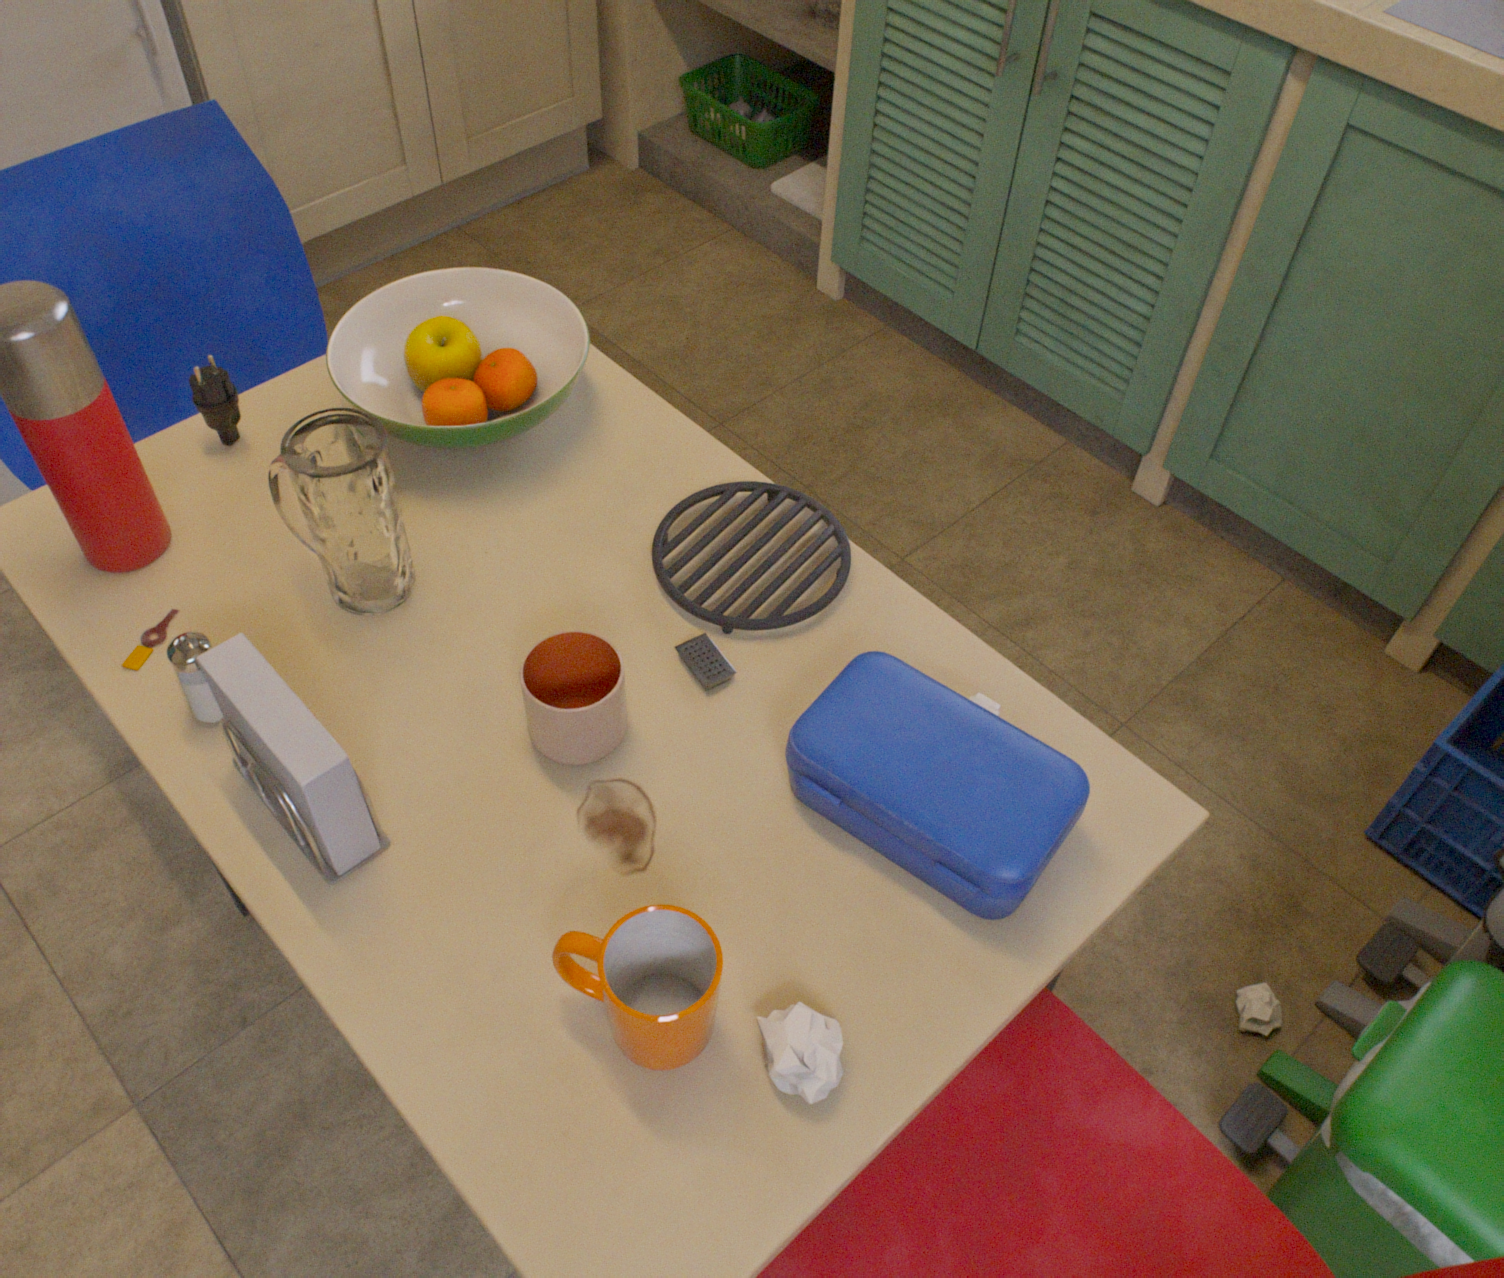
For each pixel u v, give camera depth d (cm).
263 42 222.1
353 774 89.4
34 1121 155.4
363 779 101.6
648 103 289.1
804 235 266.8
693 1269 79.0
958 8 205.5
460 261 273.0
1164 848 99.2
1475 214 162.3
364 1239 147.7
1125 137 194.0
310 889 95.2
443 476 124.2
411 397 128.6
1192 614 213.0
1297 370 192.8
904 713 97.8
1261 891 179.7
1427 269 170.4
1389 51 157.4
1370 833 184.0
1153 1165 111.2
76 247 150.4
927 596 214.2
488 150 267.4
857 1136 84.5
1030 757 95.4
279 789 90.5
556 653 103.1
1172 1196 109.9
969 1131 113.1
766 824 99.8
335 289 265.5
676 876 96.6
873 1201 109.1
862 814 95.0
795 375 250.9
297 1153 153.8
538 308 131.9
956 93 214.4
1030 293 224.0
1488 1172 116.8
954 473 233.8
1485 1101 121.0
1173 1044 165.1
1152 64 184.9
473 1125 84.4
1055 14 187.2
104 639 110.1
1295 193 178.0
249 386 171.3
